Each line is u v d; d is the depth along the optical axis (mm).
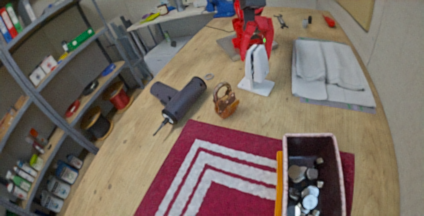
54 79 1109
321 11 699
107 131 1571
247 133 300
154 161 306
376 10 240
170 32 1918
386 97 244
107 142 372
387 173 169
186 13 1133
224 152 284
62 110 1248
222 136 308
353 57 358
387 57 232
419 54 118
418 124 128
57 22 966
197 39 667
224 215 211
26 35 642
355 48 424
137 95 1925
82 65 1404
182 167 281
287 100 335
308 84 346
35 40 795
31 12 546
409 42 141
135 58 2045
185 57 571
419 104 128
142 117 404
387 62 234
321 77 323
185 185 257
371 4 246
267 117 319
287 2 1171
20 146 761
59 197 1039
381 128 225
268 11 778
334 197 148
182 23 1754
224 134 310
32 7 625
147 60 1702
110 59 1729
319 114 292
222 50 545
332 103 299
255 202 215
